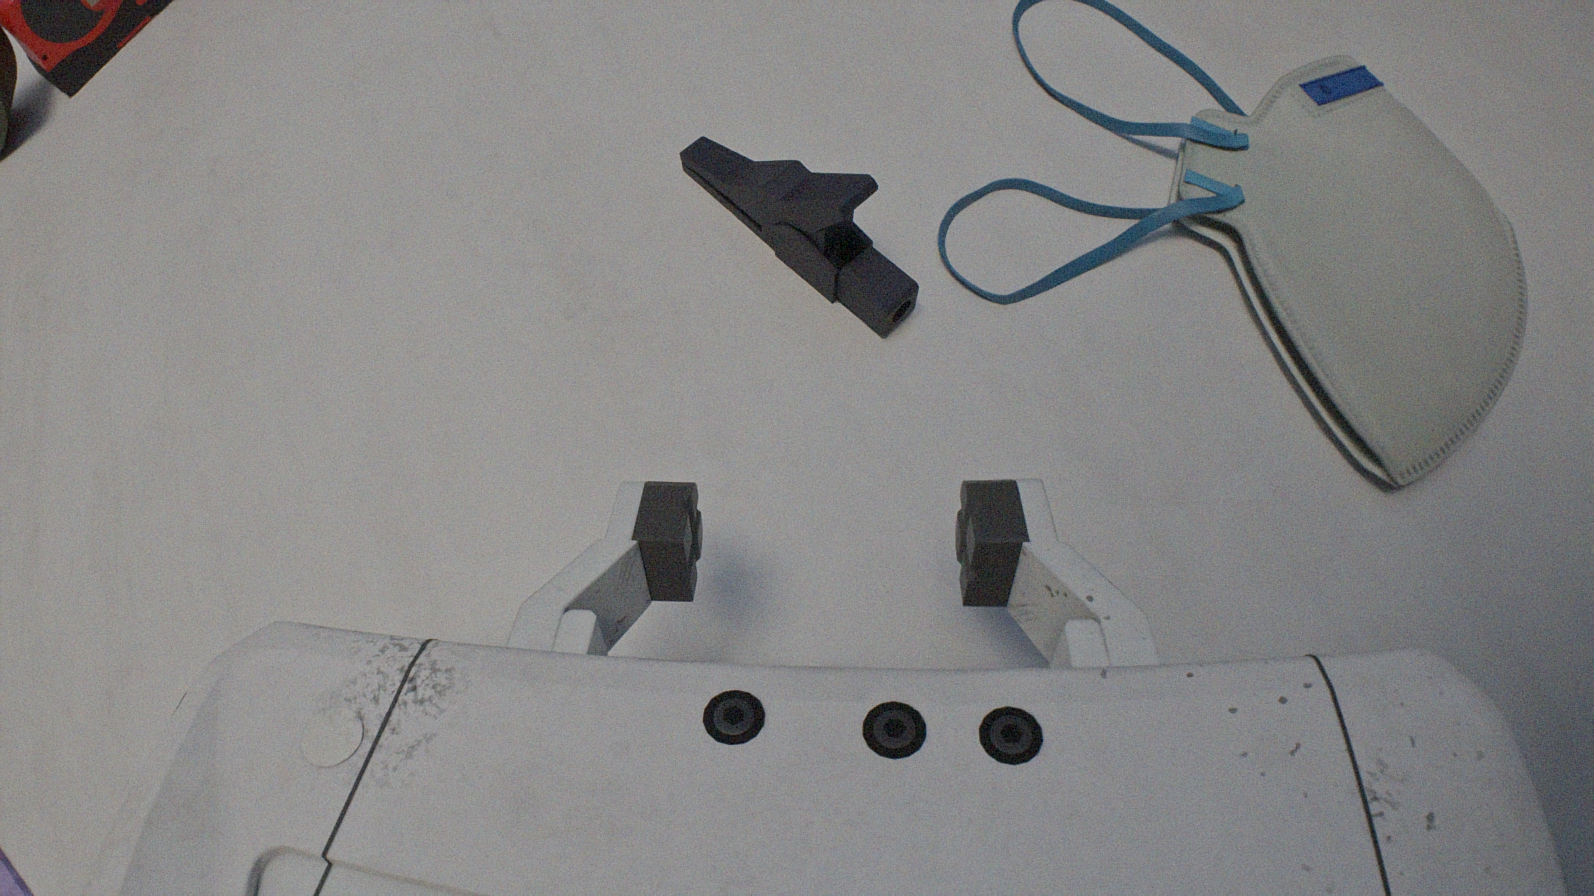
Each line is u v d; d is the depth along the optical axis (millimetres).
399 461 250
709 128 277
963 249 232
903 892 79
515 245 275
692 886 85
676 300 250
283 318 289
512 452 241
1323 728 75
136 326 310
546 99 304
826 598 200
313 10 378
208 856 98
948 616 189
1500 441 156
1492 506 151
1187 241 213
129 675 240
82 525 273
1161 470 188
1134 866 72
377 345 272
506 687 114
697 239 258
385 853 96
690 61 294
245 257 309
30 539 277
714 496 220
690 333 244
